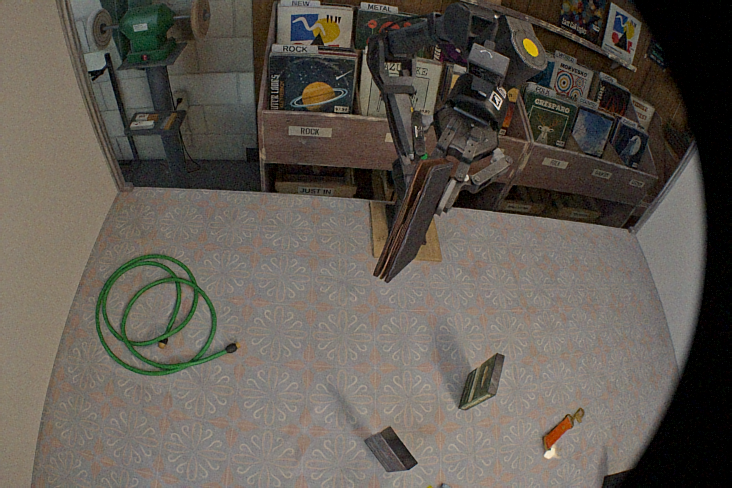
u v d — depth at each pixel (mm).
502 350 596
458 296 668
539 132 1339
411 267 708
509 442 484
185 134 2048
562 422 486
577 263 720
